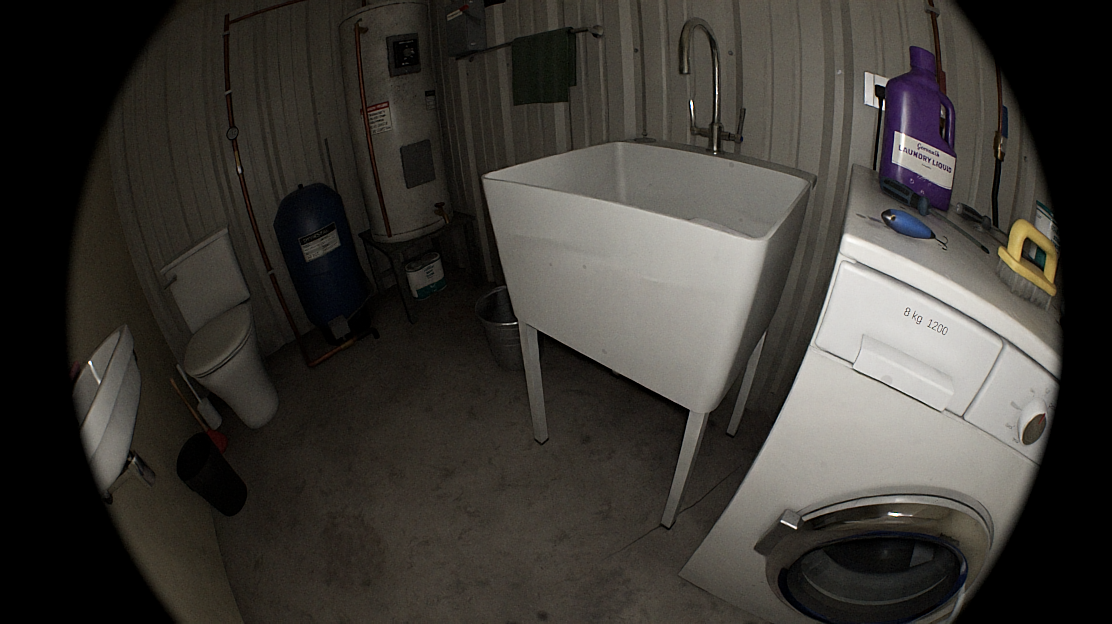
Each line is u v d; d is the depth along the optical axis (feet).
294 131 4.433
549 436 4.006
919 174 1.190
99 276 1.434
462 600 2.420
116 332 1.127
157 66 1.598
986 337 0.502
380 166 4.772
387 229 5.067
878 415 0.905
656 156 3.056
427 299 6.575
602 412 4.250
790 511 1.334
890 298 0.758
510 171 2.515
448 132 5.683
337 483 3.378
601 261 1.946
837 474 1.106
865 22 1.364
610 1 2.782
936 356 0.672
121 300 2.037
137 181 2.242
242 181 3.920
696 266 1.546
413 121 4.651
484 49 3.907
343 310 5.209
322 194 4.485
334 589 2.283
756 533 1.596
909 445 0.818
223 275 3.861
